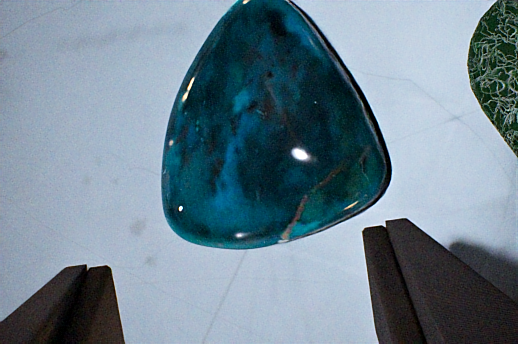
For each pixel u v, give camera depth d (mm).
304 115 172
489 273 167
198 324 187
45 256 199
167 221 185
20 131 201
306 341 179
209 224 180
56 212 198
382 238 105
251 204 176
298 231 175
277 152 173
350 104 171
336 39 177
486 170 168
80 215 196
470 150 169
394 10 173
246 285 183
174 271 189
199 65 181
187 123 180
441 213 170
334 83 172
